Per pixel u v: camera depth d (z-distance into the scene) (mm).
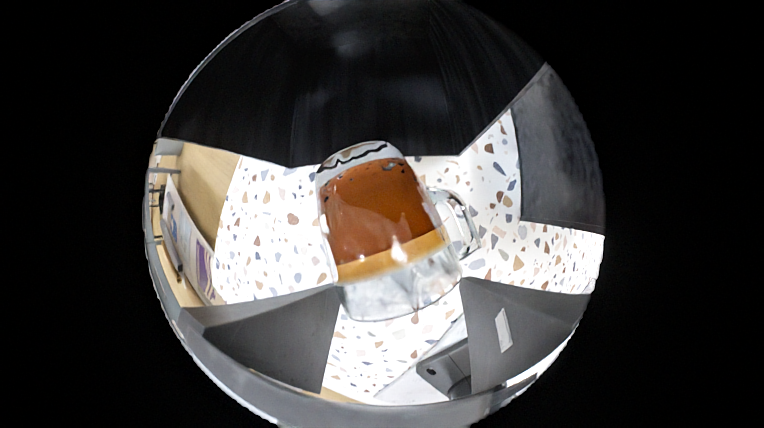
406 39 142
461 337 144
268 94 118
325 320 86
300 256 174
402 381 155
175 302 328
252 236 183
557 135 71
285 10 63
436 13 75
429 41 136
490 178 144
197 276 929
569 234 126
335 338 173
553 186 88
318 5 73
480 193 146
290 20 87
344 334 171
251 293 189
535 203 114
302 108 163
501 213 143
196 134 59
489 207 145
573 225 66
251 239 183
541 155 99
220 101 70
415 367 153
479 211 147
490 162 143
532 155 112
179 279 1015
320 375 66
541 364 124
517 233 141
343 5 81
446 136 144
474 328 70
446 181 150
